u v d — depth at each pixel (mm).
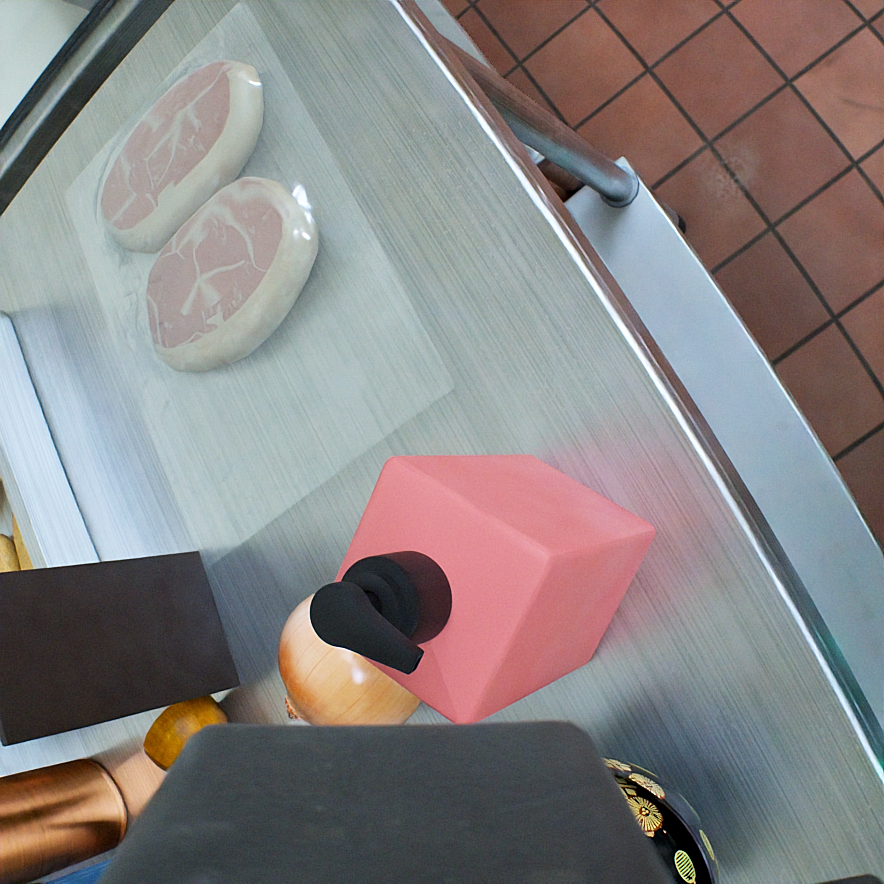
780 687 403
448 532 343
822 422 1230
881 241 1184
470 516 341
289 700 463
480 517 340
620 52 1377
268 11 561
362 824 52
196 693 530
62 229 659
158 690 508
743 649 412
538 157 1237
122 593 515
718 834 414
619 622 443
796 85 1239
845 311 1213
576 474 456
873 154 1185
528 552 329
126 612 512
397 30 510
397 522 352
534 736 66
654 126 1352
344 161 527
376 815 53
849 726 385
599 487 450
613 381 446
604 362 449
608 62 1388
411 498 352
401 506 353
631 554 412
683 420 430
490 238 480
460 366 488
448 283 492
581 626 401
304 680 438
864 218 1196
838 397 1219
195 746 64
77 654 472
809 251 1238
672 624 430
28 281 680
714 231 1309
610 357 447
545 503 386
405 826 51
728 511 418
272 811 53
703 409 1080
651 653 435
